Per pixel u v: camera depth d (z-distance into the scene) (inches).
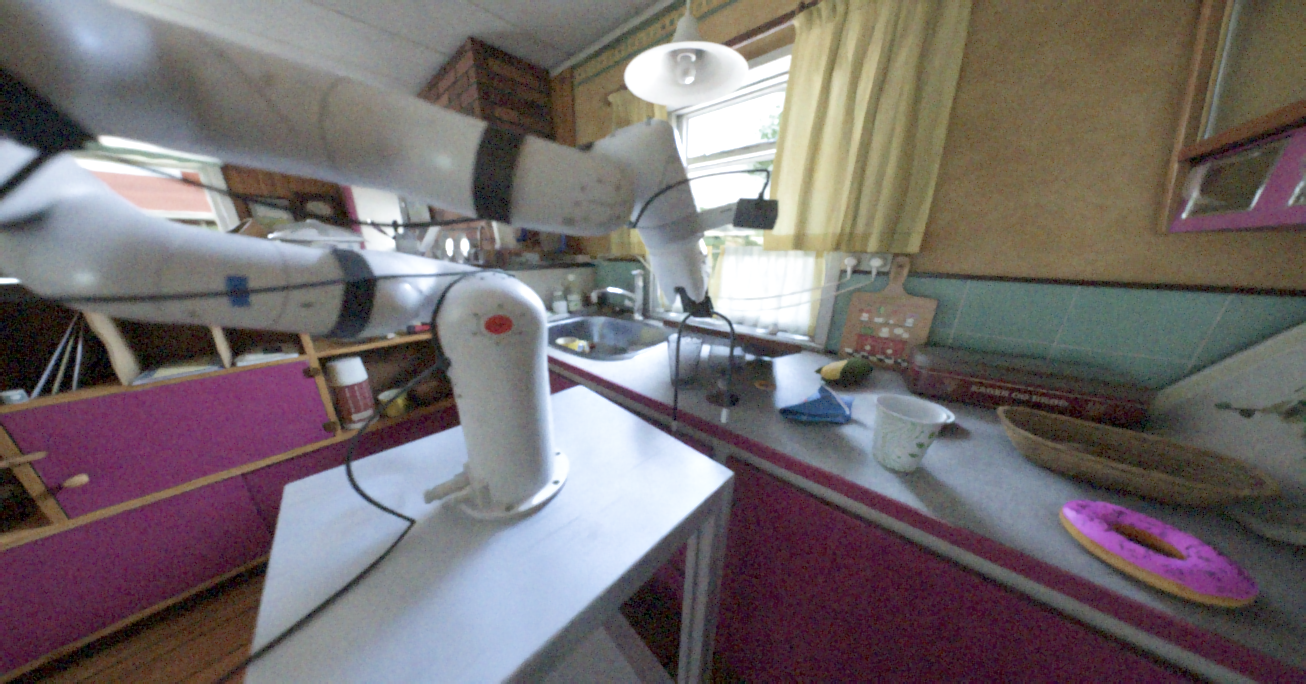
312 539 12.19
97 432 26.57
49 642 27.08
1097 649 11.89
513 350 11.72
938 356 25.25
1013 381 22.91
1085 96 22.19
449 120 7.65
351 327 9.58
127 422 27.52
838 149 29.59
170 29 6.32
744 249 41.50
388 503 13.92
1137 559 11.48
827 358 34.81
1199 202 18.10
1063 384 21.60
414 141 7.69
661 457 17.10
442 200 8.58
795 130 31.24
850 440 20.01
